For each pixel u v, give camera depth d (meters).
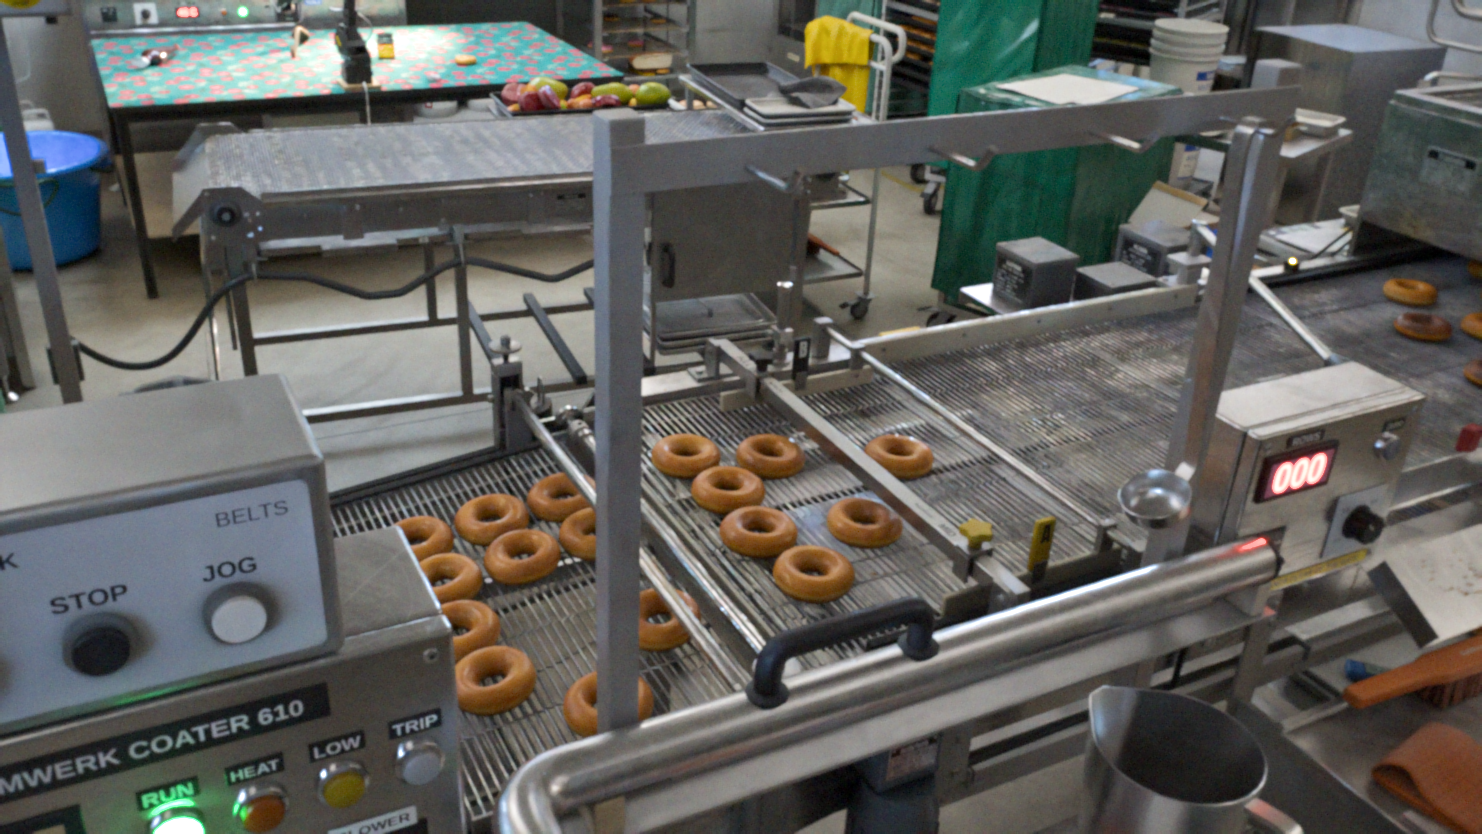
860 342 1.957
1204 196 6.161
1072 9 5.536
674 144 0.750
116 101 4.349
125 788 0.639
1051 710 1.483
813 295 4.949
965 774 1.333
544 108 3.798
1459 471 1.646
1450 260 2.487
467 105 6.551
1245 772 1.132
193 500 0.590
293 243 3.131
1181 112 0.933
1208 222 4.197
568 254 5.241
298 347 4.301
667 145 0.748
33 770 0.610
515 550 1.473
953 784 1.330
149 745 0.633
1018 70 5.447
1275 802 1.512
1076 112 0.886
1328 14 7.905
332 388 4.034
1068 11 5.518
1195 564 1.139
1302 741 1.434
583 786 0.876
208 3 5.559
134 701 0.627
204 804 0.665
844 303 4.707
